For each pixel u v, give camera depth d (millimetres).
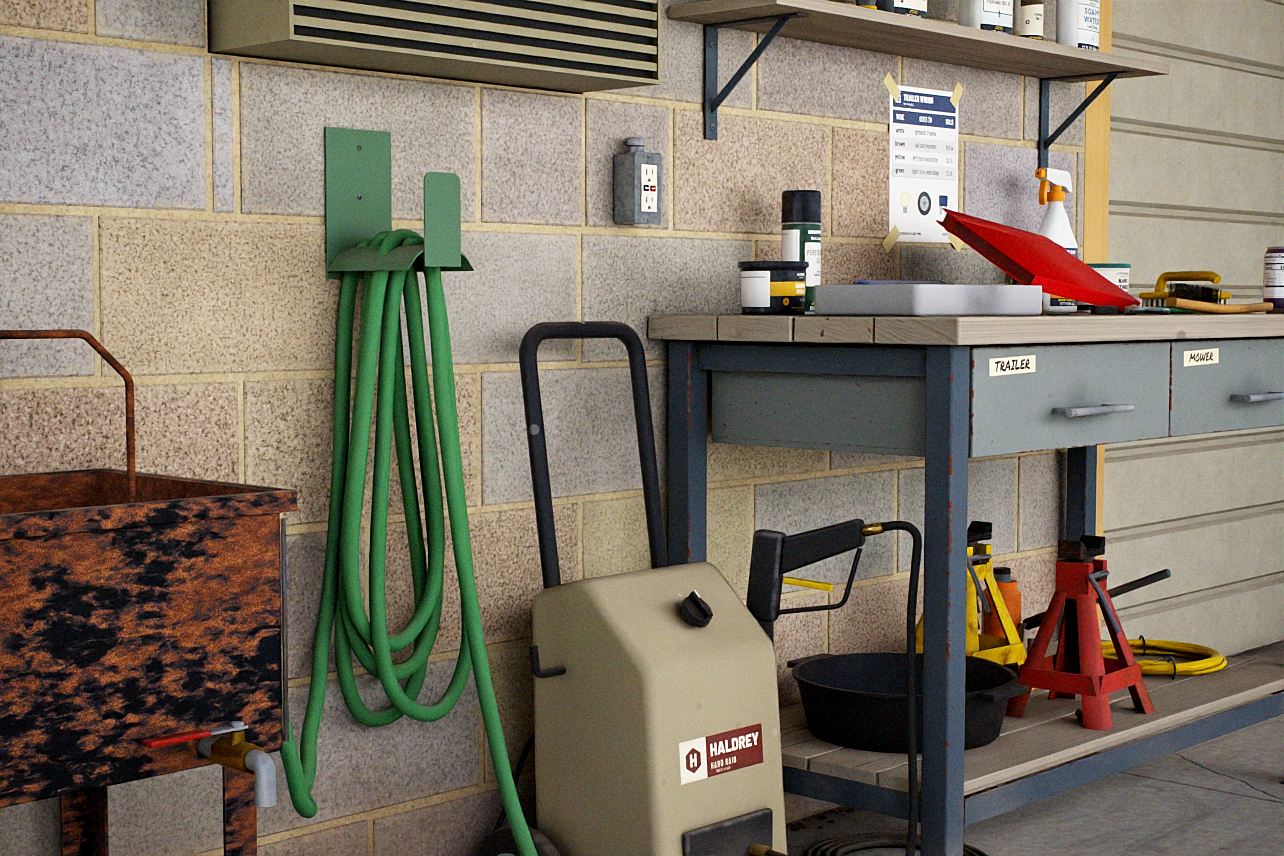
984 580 3358
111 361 2061
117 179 2280
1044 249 3330
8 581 1794
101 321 2276
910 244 3468
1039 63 3512
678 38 2986
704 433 2973
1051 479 3853
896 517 3476
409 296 2505
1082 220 3892
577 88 2781
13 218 2185
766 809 2628
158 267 2327
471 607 2464
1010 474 3741
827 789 2817
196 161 2359
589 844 2568
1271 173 4836
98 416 2277
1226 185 4661
